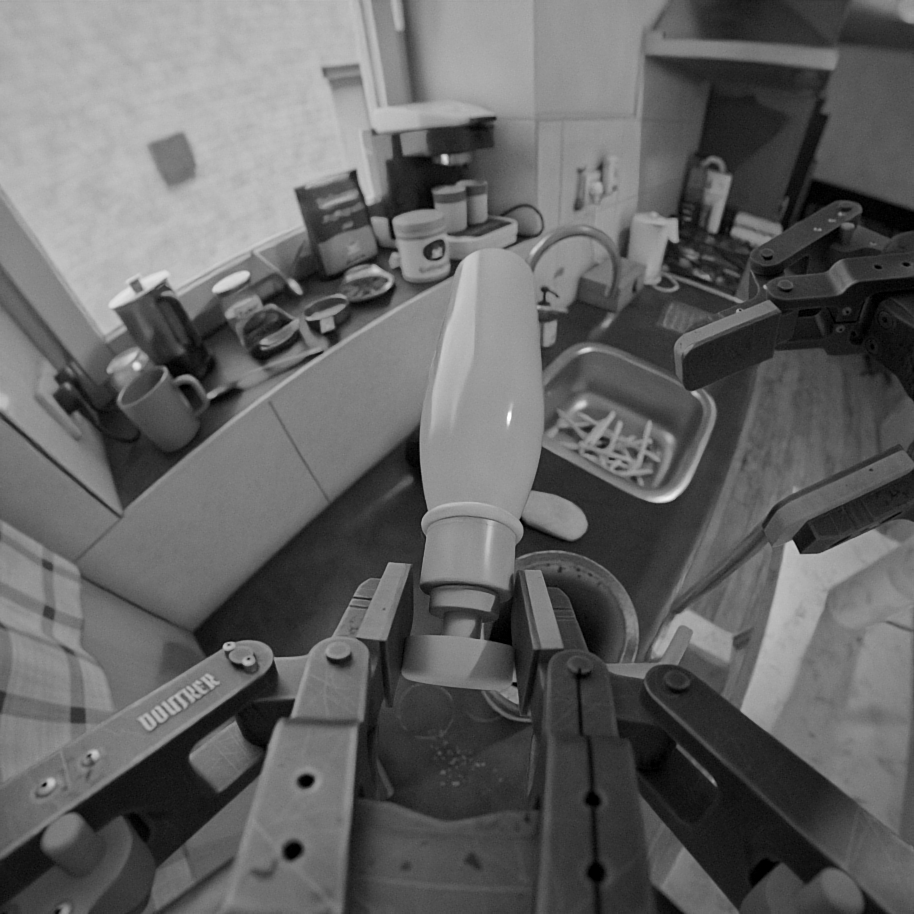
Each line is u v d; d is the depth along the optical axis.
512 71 0.524
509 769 0.399
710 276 1.178
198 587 0.518
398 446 0.767
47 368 0.369
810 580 0.519
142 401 0.362
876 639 0.427
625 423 0.979
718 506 1.601
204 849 0.198
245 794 0.303
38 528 0.288
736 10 0.549
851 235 0.087
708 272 1.216
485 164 0.711
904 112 1.873
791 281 0.090
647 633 0.493
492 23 0.469
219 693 0.051
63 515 0.309
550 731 0.050
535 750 0.064
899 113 1.905
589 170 0.798
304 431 0.568
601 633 0.293
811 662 0.435
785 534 0.074
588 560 0.272
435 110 0.516
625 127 0.817
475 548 0.103
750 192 1.386
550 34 0.474
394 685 0.082
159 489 0.404
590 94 0.648
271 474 0.552
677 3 0.628
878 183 2.387
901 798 0.282
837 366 2.208
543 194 0.716
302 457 0.590
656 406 0.912
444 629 0.100
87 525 0.337
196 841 0.199
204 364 0.531
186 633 0.519
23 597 0.190
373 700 0.068
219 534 0.515
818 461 1.684
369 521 0.661
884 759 0.319
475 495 0.112
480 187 0.666
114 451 0.454
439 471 0.118
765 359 0.106
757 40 0.520
